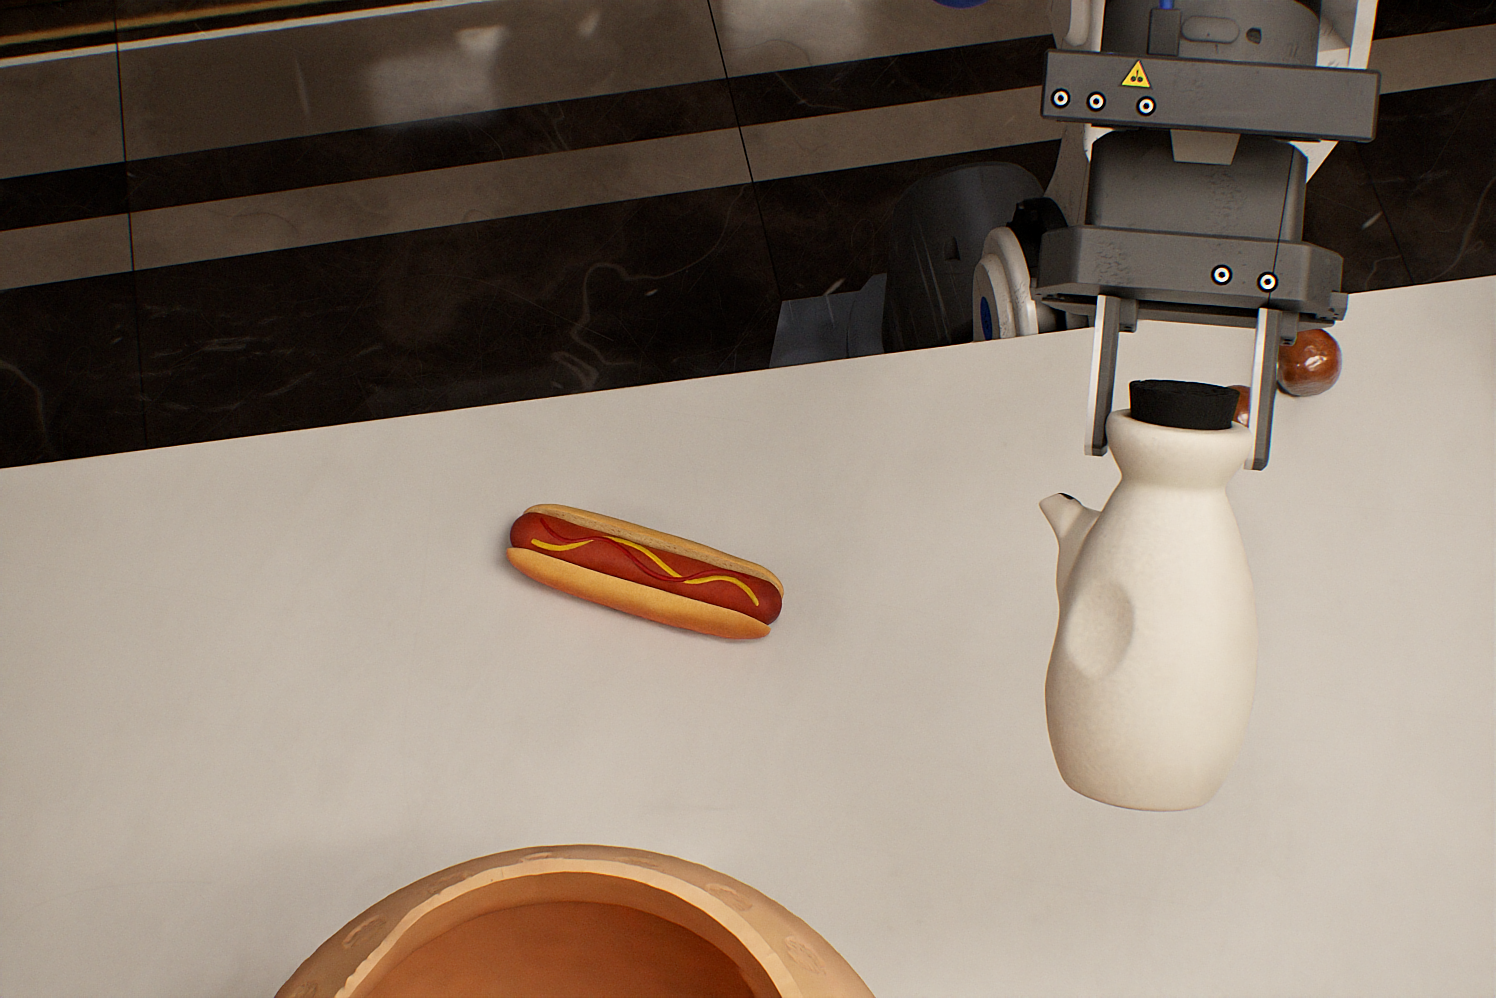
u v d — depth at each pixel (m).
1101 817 1.257
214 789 1.256
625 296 2.355
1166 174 0.988
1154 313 1.019
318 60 2.504
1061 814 1.258
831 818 1.254
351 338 2.324
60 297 2.343
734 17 2.545
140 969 1.205
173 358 2.308
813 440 1.375
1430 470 1.372
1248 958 1.218
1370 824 1.257
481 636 1.306
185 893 1.226
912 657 1.304
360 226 2.394
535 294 2.354
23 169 2.424
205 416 2.274
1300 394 1.388
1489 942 1.224
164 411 2.277
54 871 1.231
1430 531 1.351
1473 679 1.303
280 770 1.263
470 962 1.107
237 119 2.462
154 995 1.198
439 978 1.103
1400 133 2.479
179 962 1.207
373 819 1.249
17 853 1.236
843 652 1.305
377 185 2.421
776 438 1.375
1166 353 1.410
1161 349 1.412
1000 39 2.535
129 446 2.256
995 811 1.258
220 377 2.298
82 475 1.354
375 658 1.298
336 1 2.547
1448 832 1.256
